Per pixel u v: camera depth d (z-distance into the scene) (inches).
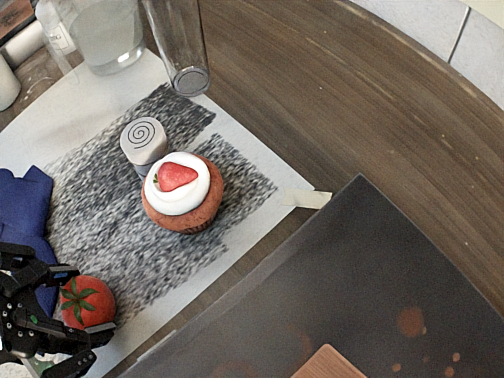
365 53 15.35
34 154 15.42
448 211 13.19
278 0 17.48
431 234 12.80
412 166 14.22
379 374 7.07
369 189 9.26
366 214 8.94
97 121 16.04
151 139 11.97
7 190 13.83
